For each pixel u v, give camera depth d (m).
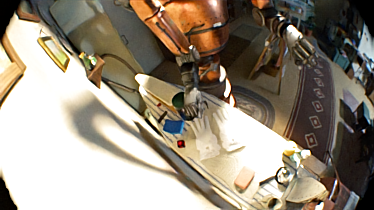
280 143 0.448
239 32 2.415
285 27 0.207
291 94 1.369
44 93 0.131
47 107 0.125
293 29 0.179
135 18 1.566
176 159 0.978
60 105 0.176
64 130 0.146
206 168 0.499
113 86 1.340
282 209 0.298
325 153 0.794
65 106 0.196
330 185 0.373
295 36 0.172
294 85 1.415
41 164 0.056
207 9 0.431
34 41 0.115
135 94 1.657
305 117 1.142
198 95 0.403
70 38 0.671
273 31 0.243
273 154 0.439
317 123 1.027
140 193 0.204
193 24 0.488
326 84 1.186
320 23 1.799
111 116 0.504
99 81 0.677
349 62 0.817
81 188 0.095
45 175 0.053
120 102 1.128
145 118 1.824
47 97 0.137
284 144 0.441
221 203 0.576
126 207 0.135
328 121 0.949
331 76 1.190
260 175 0.413
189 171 0.906
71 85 0.301
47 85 0.153
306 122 1.108
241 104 1.525
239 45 2.151
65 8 0.438
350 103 0.777
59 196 0.053
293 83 1.436
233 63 1.936
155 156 0.569
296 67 1.551
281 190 0.343
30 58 0.094
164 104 0.722
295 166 0.370
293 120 1.193
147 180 0.283
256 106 1.451
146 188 0.241
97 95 0.547
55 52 0.265
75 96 0.284
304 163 0.894
